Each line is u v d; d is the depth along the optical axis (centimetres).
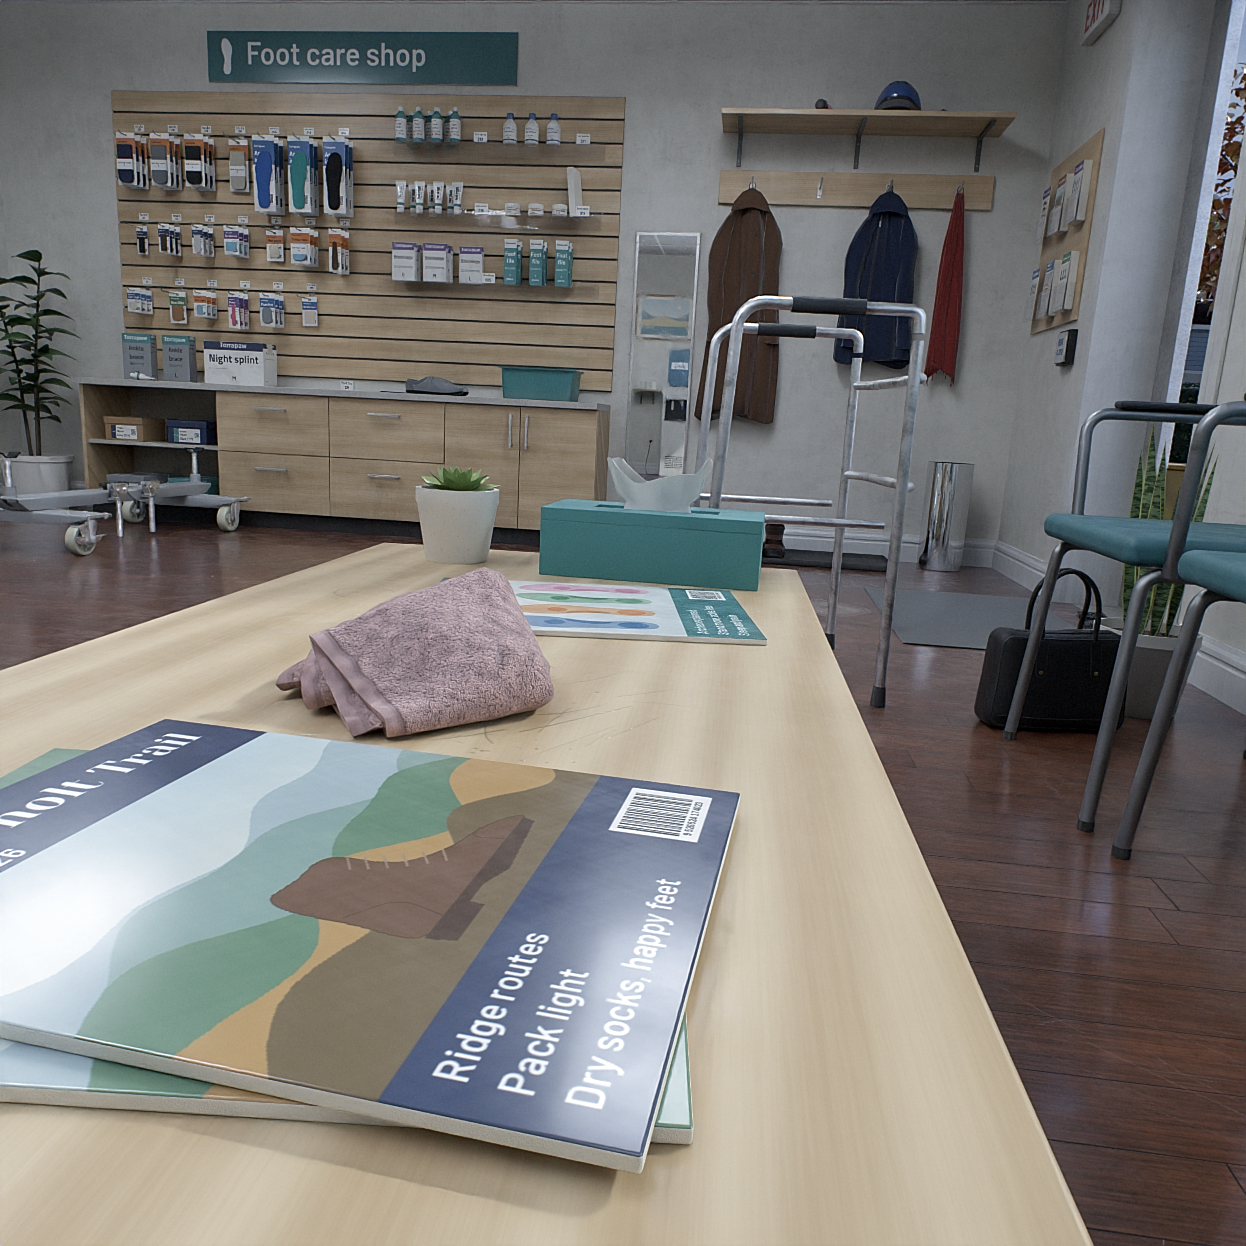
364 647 50.2
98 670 56.2
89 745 44.2
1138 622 143.4
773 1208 20.0
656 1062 22.8
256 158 444.5
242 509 452.1
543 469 429.8
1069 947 114.2
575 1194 20.1
